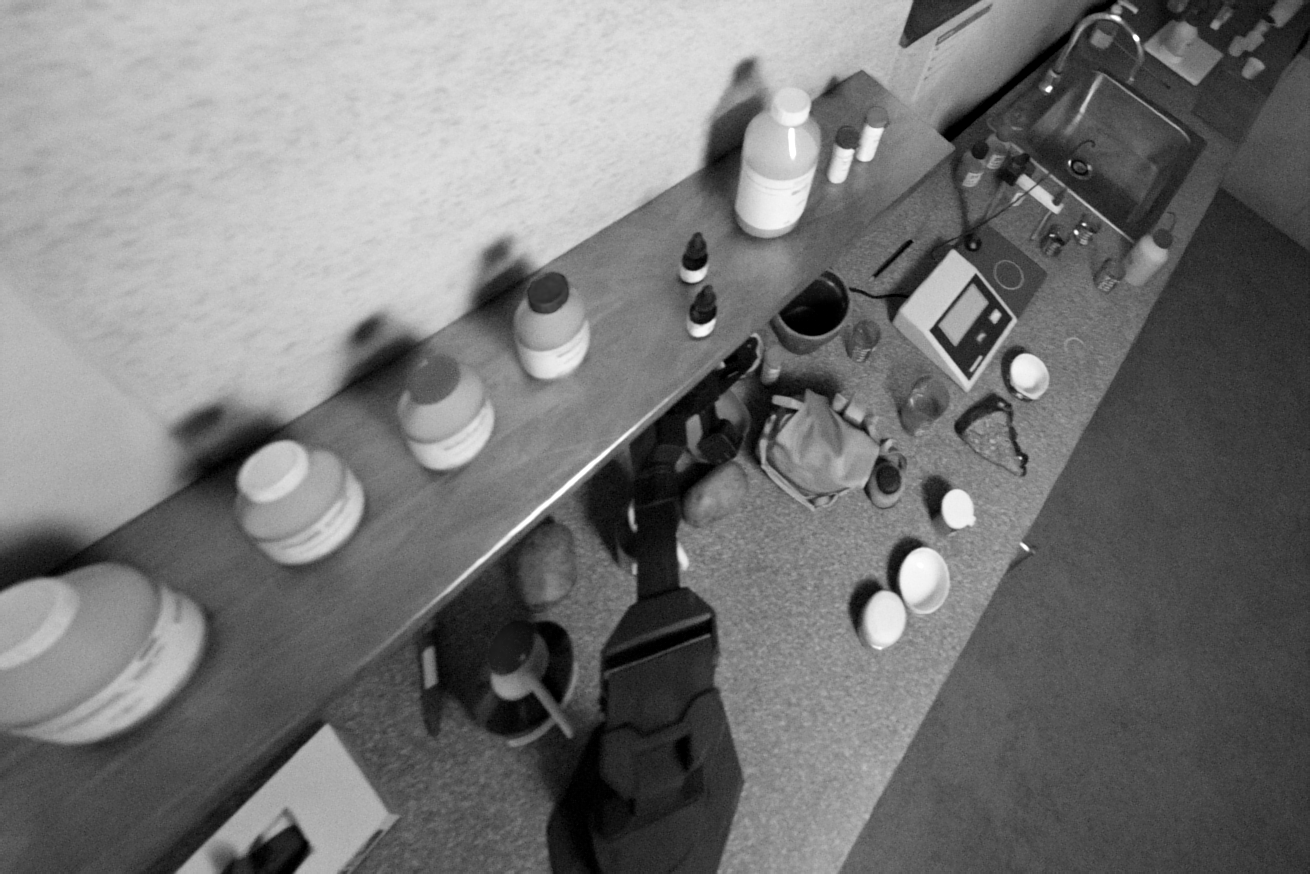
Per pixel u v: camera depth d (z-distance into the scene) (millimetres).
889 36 1205
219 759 486
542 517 648
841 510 1126
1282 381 2591
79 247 417
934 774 1558
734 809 853
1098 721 1709
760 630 990
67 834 448
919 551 1087
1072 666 1775
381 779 800
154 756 479
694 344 780
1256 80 2441
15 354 423
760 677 954
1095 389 1408
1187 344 2591
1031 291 1513
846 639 1009
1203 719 1771
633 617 663
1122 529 2050
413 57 517
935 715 1631
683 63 783
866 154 1029
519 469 653
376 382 671
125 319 463
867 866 1431
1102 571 1954
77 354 453
